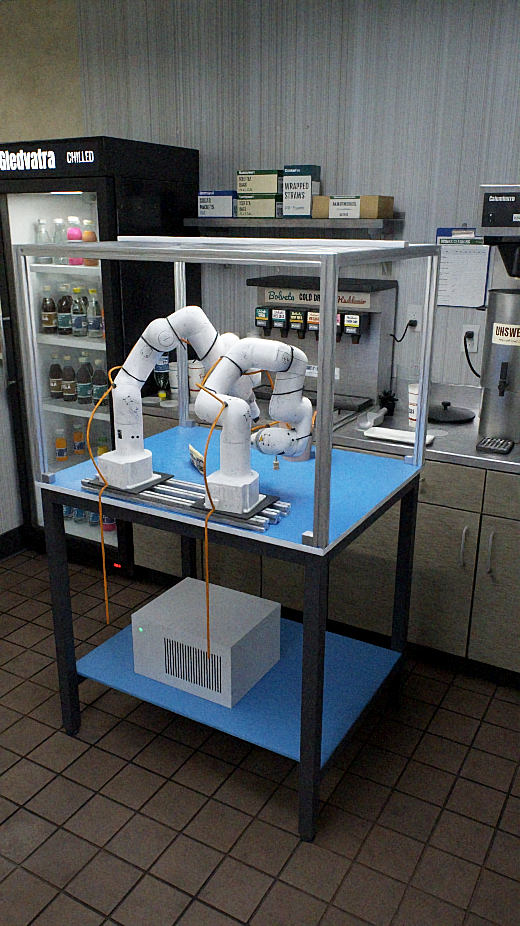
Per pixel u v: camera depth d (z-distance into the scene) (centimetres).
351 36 304.7
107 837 210.5
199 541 327.6
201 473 231.4
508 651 268.3
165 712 264.0
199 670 231.2
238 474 192.1
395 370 334.3
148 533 341.7
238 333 361.2
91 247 188.9
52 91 386.4
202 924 184.6
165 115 357.3
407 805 222.5
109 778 232.7
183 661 233.7
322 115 319.5
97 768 236.9
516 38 275.6
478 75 285.3
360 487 219.9
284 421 205.1
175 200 339.9
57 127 391.1
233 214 331.9
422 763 240.4
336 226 301.8
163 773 234.9
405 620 255.6
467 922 185.5
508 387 264.5
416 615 283.2
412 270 318.3
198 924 184.6
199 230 336.7
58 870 199.7
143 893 193.1
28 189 319.7
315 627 187.0
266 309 321.3
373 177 315.8
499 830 214.1
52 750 244.8
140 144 313.3
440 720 260.5
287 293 324.7
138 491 205.3
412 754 244.4
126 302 321.6
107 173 298.9
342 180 322.8
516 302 255.3
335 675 245.9
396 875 198.7
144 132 365.6
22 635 312.4
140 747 246.5
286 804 222.7
